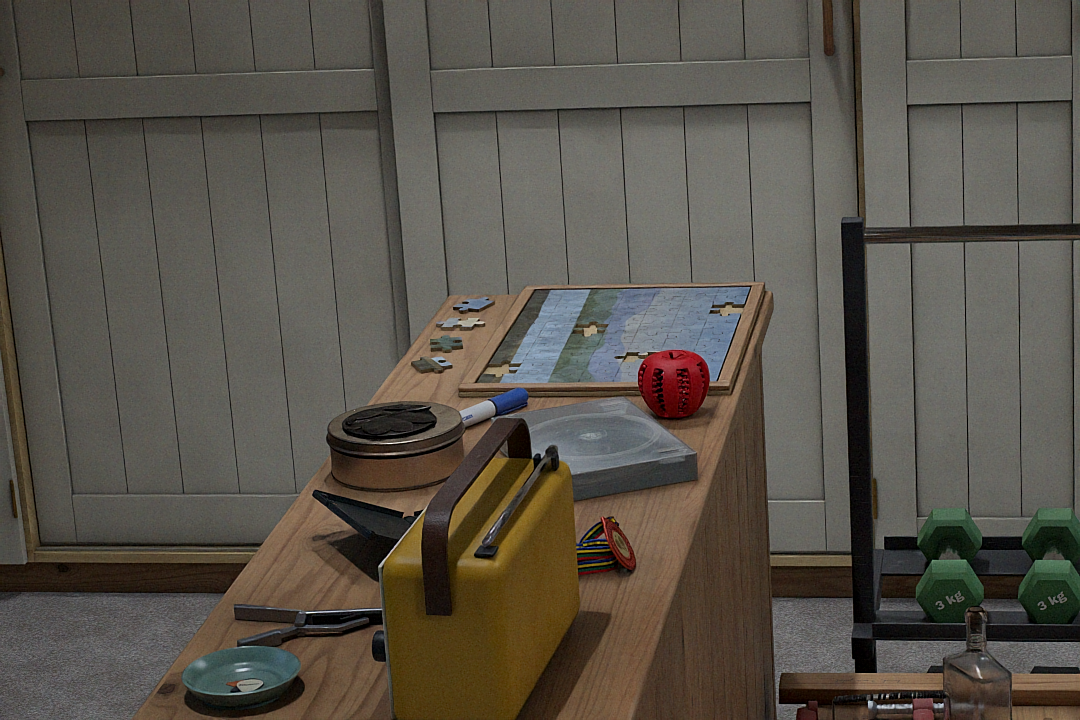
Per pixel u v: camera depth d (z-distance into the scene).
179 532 4.633
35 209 4.497
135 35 4.378
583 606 2.087
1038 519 3.235
